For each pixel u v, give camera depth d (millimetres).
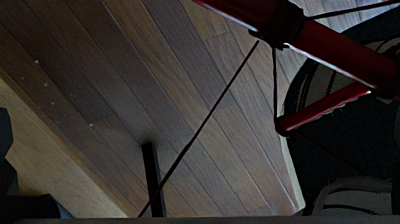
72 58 1470
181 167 1830
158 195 1654
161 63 1524
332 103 129
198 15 1434
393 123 556
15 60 1449
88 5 1369
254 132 1765
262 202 2025
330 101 129
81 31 1417
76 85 1534
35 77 1496
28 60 1455
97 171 1786
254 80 1614
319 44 106
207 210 2012
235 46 1519
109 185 1841
